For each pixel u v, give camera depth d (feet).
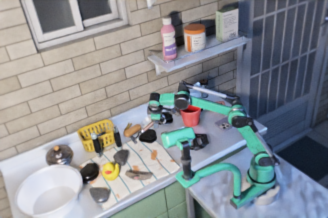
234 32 5.507
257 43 6.649
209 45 5.441
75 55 4.652
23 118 4.656
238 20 5.996
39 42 4.521
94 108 5.208
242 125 3.600
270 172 3.945
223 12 5.227
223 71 6.396
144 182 4.355
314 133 9.107
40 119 4.801
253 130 3.548
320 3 7.155
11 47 4.156
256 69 6.993
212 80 6.345
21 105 4.557
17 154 4.853
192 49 5.202
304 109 8.793
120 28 4.903
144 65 5.352
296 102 8.352
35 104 4.659
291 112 8.497
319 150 8.515
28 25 4.289
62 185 4.436
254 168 3.973
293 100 8.242
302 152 8.506
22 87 4.454
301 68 7.863
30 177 4.271
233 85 6.735
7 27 4.030
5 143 4.679
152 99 3.738
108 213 4.041
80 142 5.210
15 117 4.588
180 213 4.987
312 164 8.123
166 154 4.776
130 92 5.442
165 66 4.944
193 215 4.936
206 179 4.596
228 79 6.575
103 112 5.333
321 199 4.137
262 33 6.582
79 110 5.080
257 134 3.572
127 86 5.357
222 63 6.284
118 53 5.002
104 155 4.883
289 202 4.144
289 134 8.879
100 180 4.462
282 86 7.776
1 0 3.869
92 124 5.171
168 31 4.837
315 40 7.662
